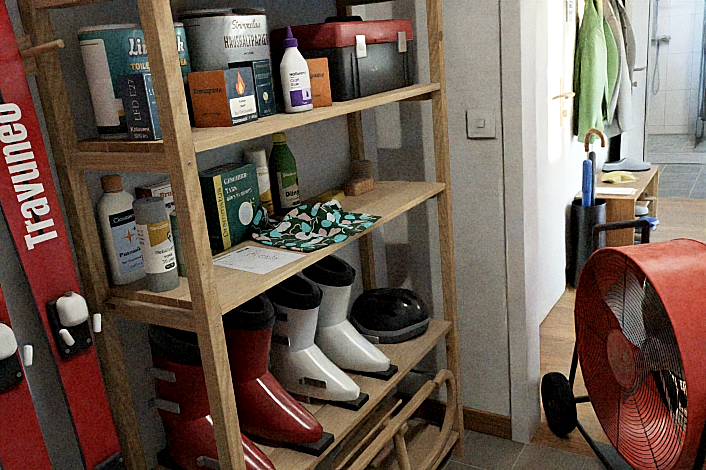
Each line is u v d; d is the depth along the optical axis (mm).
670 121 7622
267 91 1381
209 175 1453
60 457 1283
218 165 1591
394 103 2153
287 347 1661
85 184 1242
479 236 2135
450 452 2251
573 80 3428
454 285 2058
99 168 1173
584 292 2101
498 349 2222
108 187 1275
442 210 1980
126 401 1363
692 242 1852
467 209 2129
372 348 1787
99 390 1245
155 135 1136
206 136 1138
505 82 1932
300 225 1553
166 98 1026
